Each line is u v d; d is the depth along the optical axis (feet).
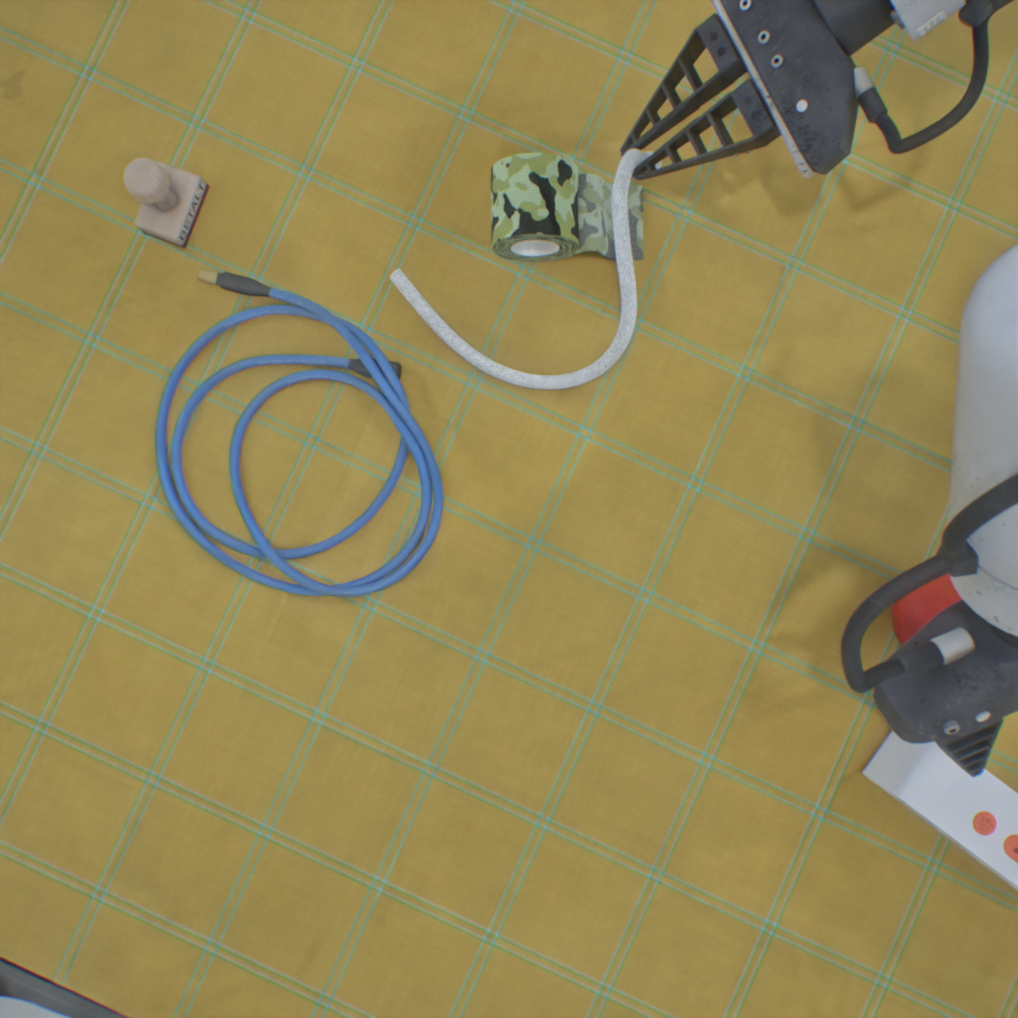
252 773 1.954
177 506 1.957
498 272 2.000
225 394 1.987
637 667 1.966
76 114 2.011
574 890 1.946
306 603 1.969
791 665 1.967
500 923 1.943
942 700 1.210
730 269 2.002
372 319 1.995
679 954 1.942
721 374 1.993
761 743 1.960
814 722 1.962
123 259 1.998
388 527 1.976
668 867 1.949
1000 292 0.863
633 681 1.965
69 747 1.955
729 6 1.635
